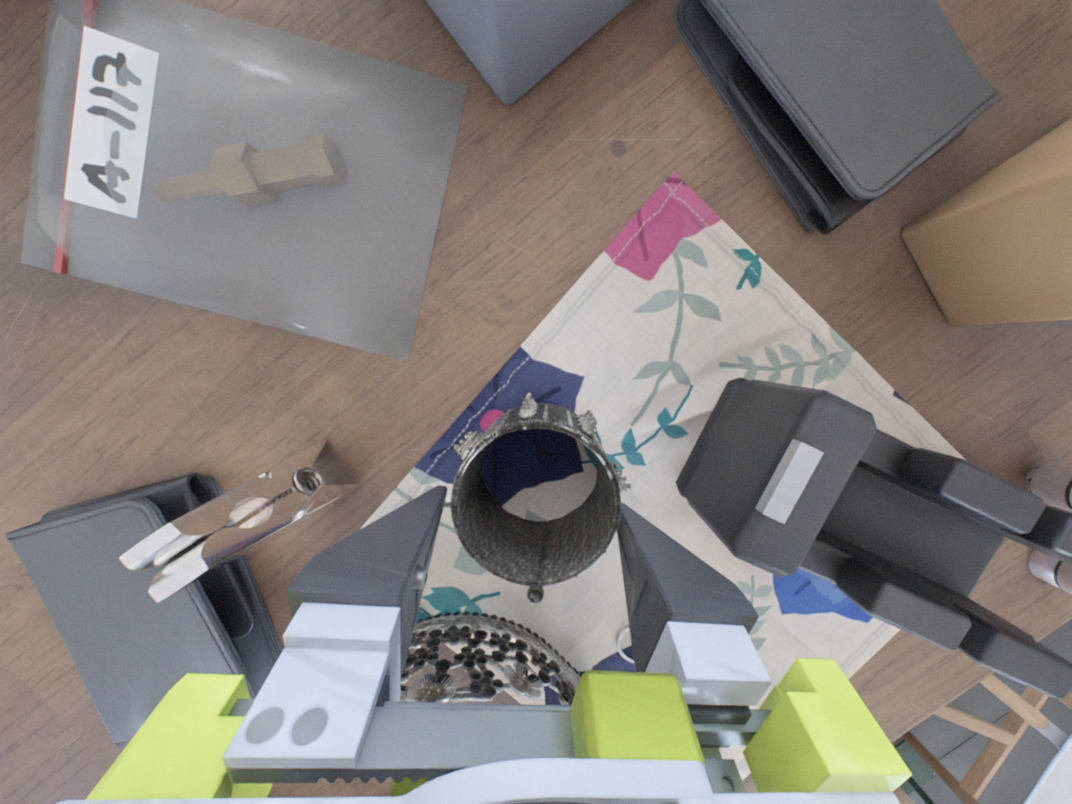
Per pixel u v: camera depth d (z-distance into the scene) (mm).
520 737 81
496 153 163
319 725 74
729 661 95
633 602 127
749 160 165
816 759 81
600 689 80
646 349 172
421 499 138
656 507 181
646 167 164
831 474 115
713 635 101
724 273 169
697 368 173
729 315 171
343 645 86
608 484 146
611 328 171
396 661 97
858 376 176
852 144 143
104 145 139
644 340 171
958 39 145
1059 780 729
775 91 143
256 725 72
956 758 1264
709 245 168
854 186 143
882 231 169
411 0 155
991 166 167
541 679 155
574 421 150
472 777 65
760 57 141
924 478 128
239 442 174
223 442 174
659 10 158
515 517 177
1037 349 177
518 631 179
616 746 71
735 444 142
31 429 172
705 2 142
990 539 173
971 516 143
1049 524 127
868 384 176
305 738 72
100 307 167
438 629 167
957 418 180
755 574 186
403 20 156
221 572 171
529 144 162
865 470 168
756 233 168
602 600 185
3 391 170
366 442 176
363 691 80
